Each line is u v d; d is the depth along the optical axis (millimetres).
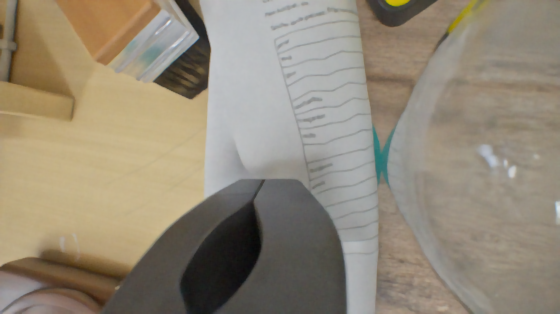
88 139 264
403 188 193
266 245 93
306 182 161
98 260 261
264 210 112
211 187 183
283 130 161
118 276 255
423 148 190
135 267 91
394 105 195
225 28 172
